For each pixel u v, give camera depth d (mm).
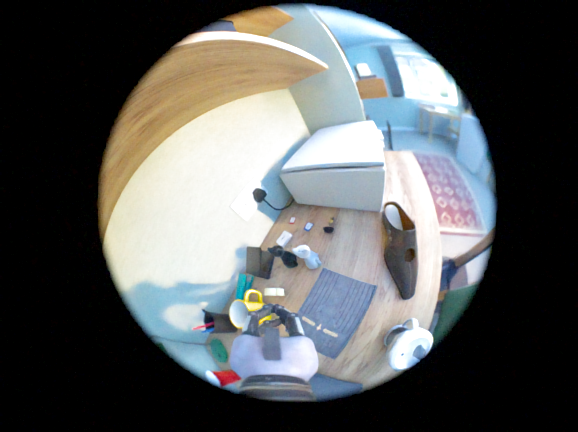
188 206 226
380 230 275
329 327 143
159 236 150
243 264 377
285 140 505
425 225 199
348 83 322
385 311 133
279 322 137
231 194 335
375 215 312
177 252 191
